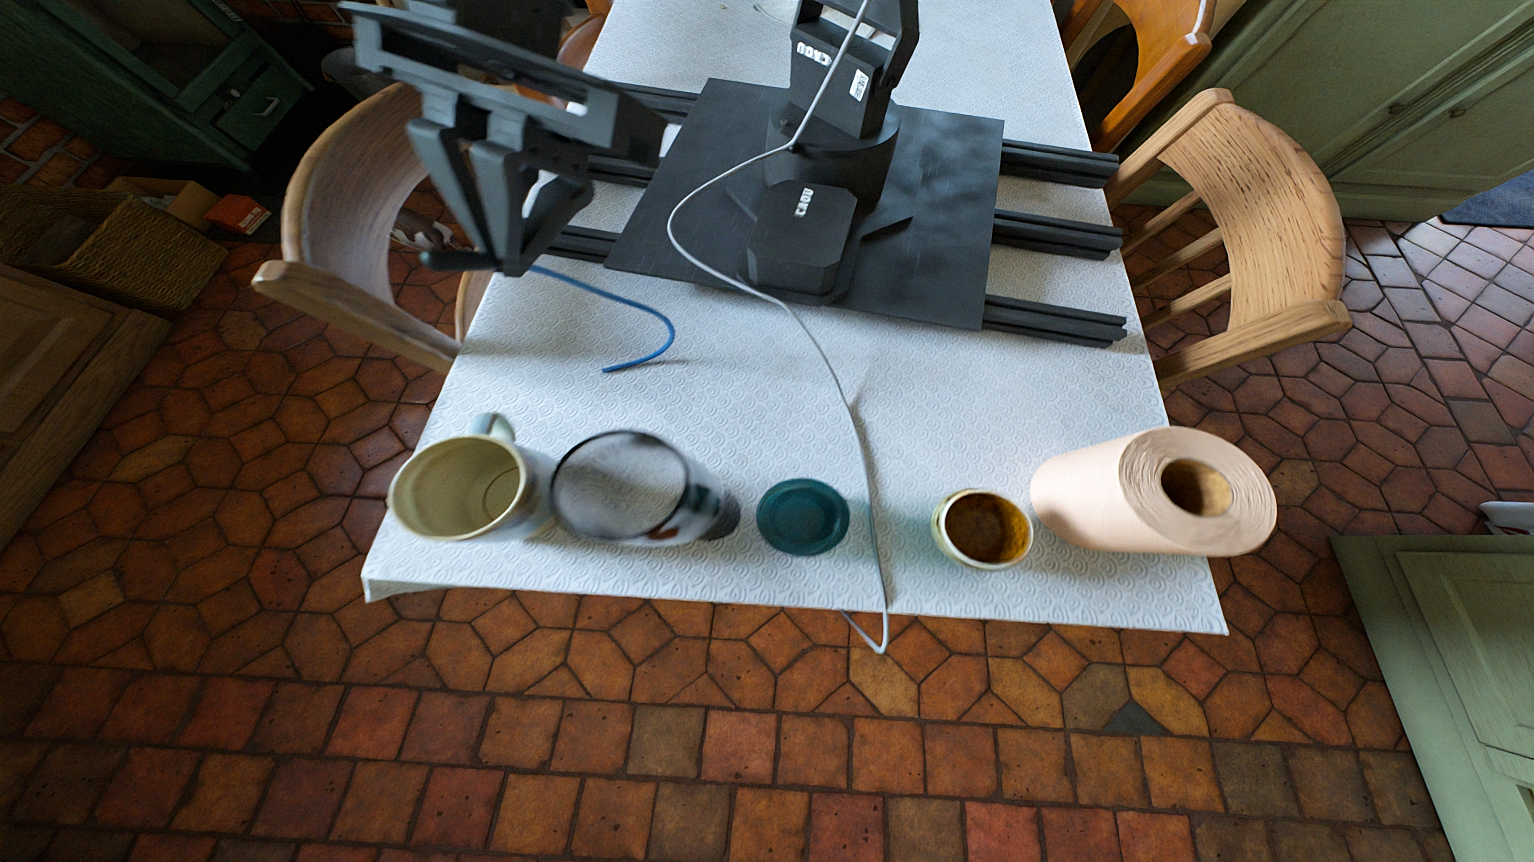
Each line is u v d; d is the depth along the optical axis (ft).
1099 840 2.856
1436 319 4.609
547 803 2.864
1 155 3.976
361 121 1.251
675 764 2.960
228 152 4.307
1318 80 3.722
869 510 1.178
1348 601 3.478
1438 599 2.964
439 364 1.431
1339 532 3.697
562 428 1.265
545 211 0.724
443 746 2.969
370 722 3.013
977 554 1.086
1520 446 4.055
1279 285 1.263
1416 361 4.391
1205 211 5.156
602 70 1.919
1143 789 2.975
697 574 1.117
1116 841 2.857
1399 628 3.205
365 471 3.704
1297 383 4.257
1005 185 1.705
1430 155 4.319
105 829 2.765
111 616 3.224
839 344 1.400
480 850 2.770
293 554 3.427
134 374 3.963
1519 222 5.175
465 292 1.642
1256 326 1.263
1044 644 3.302
